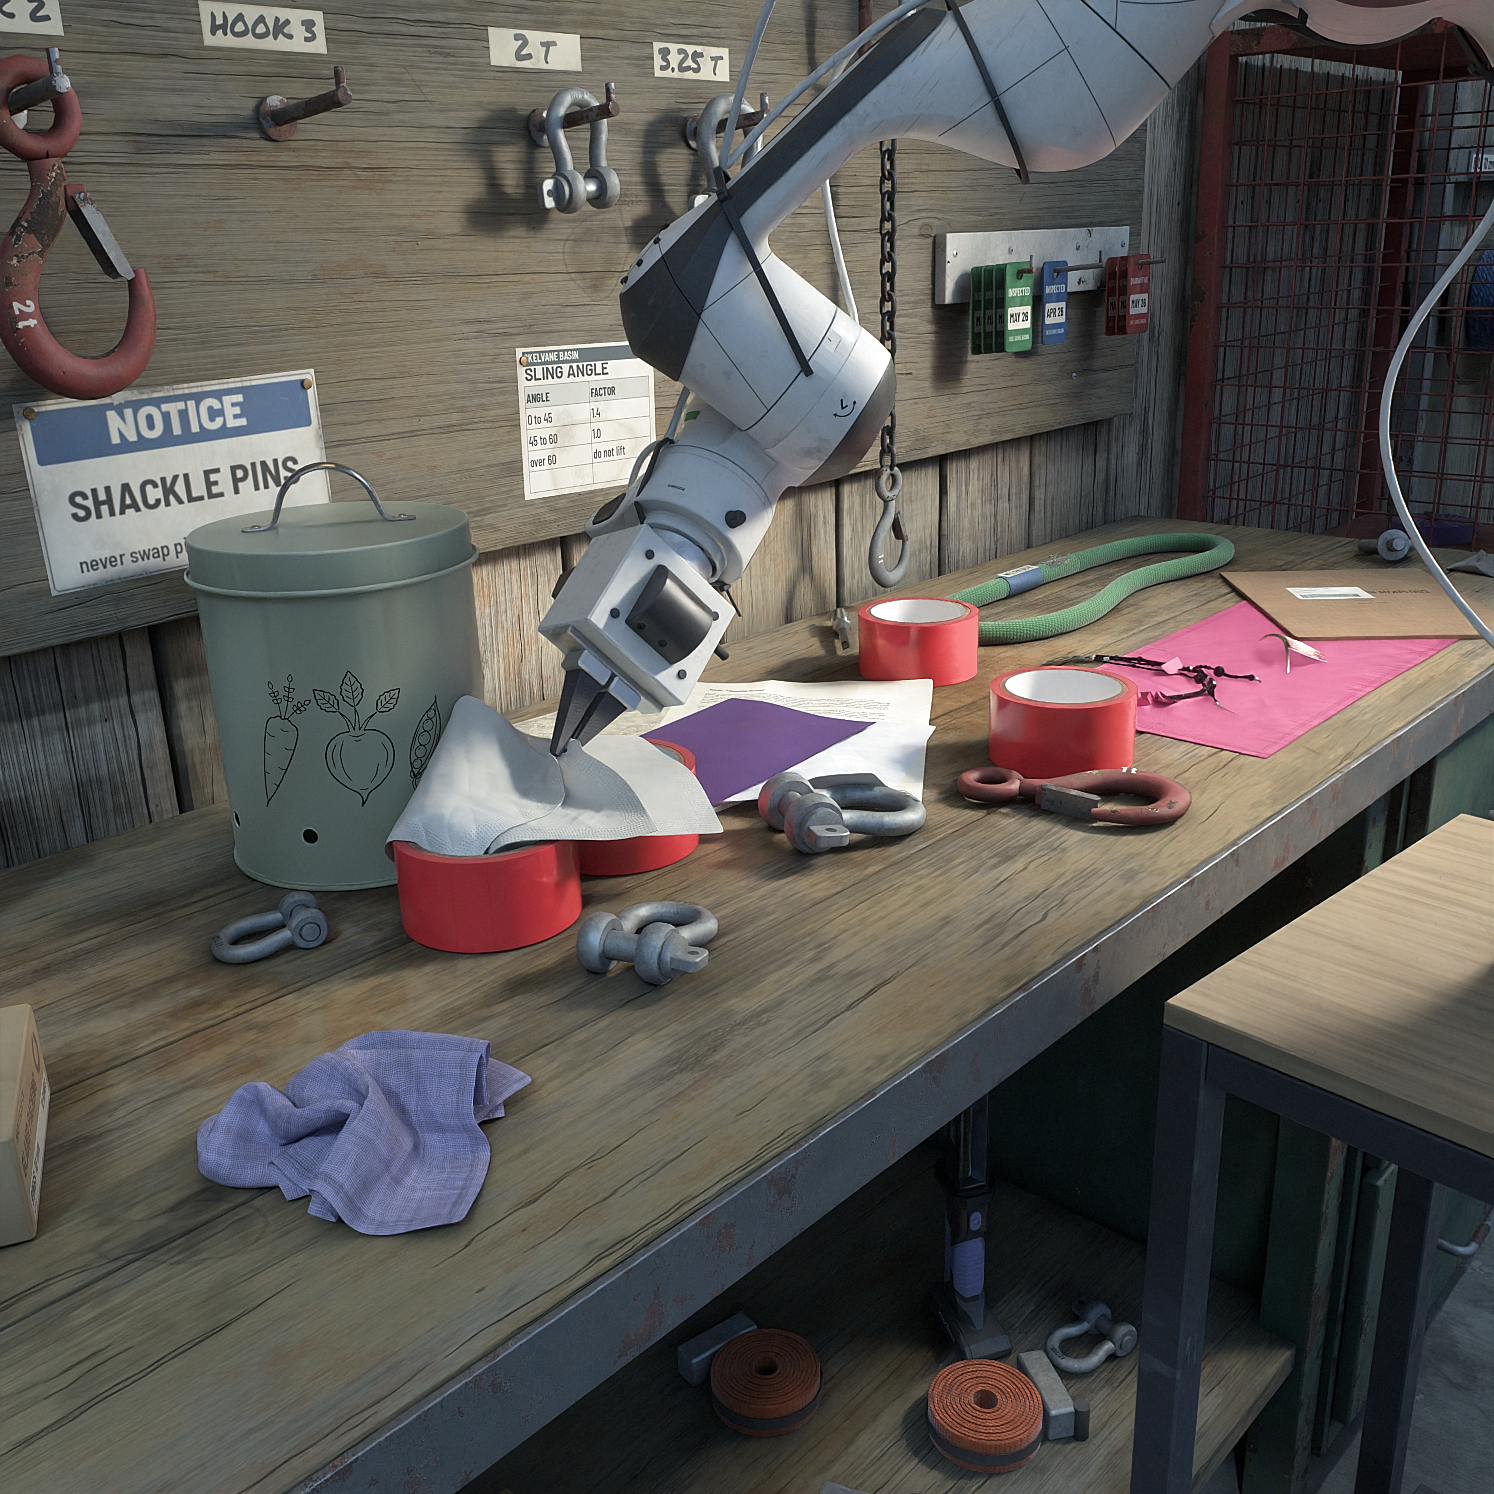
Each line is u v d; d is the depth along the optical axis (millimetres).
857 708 1224
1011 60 795
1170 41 787
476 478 1167
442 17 1062
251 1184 624
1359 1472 1349
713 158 1220
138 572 979
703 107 1263
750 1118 667
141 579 983
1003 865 920
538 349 1184
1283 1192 1411
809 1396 1365
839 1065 706
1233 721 1164
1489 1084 798
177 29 927
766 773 1069
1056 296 1667
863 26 1322
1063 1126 1641
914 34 809
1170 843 944
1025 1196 1680
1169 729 1151
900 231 1490
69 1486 480
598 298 1221
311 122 1005
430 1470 518
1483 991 893
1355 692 1225
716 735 1153
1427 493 2898
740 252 862
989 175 1581
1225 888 941
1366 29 772
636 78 1203
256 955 821
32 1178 613
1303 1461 1515
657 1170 632
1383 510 2740
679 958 771
